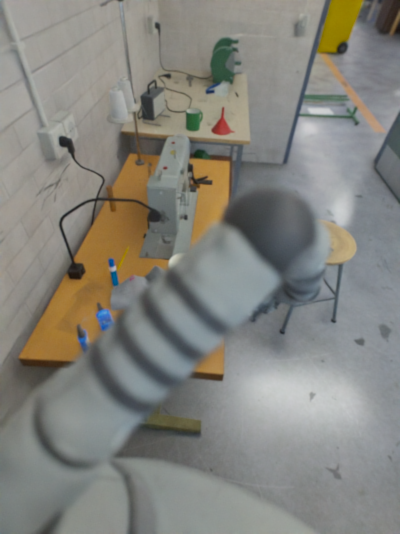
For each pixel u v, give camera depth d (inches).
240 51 105.82
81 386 11.98
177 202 42.29
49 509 12.29
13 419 13.09
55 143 40.41
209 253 11.92
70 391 12.12
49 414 11.98
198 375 34.14
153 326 11.67
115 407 11.77
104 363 11.89
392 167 117.10
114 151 67.87
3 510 11.92
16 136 35.86
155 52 100.54
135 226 50.76
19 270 38.10
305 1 97.05
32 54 38.21
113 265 38.32
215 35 103.55
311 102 183.33
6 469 12.01
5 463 12.03
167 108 77.47
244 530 19.35
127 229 50.13
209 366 34.13
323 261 16.37
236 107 80.17
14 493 11.87
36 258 41.35
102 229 49.87
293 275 12.82
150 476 20.82
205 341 11.96
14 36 34.27
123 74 70.74
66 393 12.15
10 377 38.83
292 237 11.37
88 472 12.52
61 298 39.90
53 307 38.89
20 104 36.32
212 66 87.22
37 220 40.84
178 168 44.12
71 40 47.11
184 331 11.66
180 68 110.35
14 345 38.77
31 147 38.61
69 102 47.16
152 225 43.65
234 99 84.25
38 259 41.83
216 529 19.31
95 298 40.06
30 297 40.89
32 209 39.60
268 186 12.46
